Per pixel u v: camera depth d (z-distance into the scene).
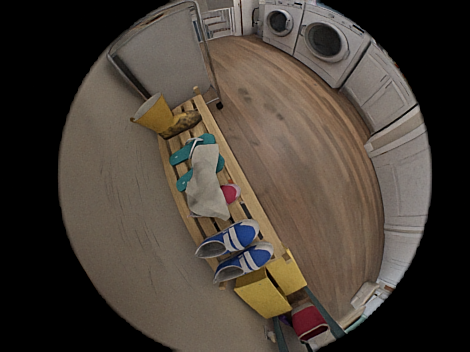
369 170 0.654
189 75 0.402
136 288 0.068
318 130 0.713
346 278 0.492
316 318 0.178
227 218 0.342
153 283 0.116
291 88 0.784
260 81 0.799
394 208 0.403
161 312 0.064
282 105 0.749
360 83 0.477
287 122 0.723
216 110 0.750
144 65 0.196
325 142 0.697
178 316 0.085
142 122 0.249
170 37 0.147
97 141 0.104
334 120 0.730
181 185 0.368
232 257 0.318
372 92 0.403
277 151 0.690
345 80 0.648
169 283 0.154
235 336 0.103
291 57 0.905
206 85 0.526
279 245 0.342
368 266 0.471
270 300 0.314
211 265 0.332
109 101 0.130
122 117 0.212
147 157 0.334
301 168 0.670
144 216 0.218
